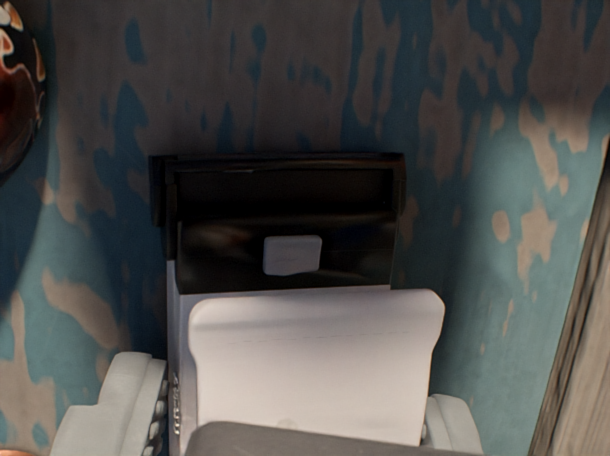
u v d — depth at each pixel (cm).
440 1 15.4
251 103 15.8
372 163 15.5
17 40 12.9
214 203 15.3
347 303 13.7
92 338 17.6
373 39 15.6
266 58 15.4
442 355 19.8
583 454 22.6
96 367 18.0
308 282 15.8
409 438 15.3
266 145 16.3
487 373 20.3
